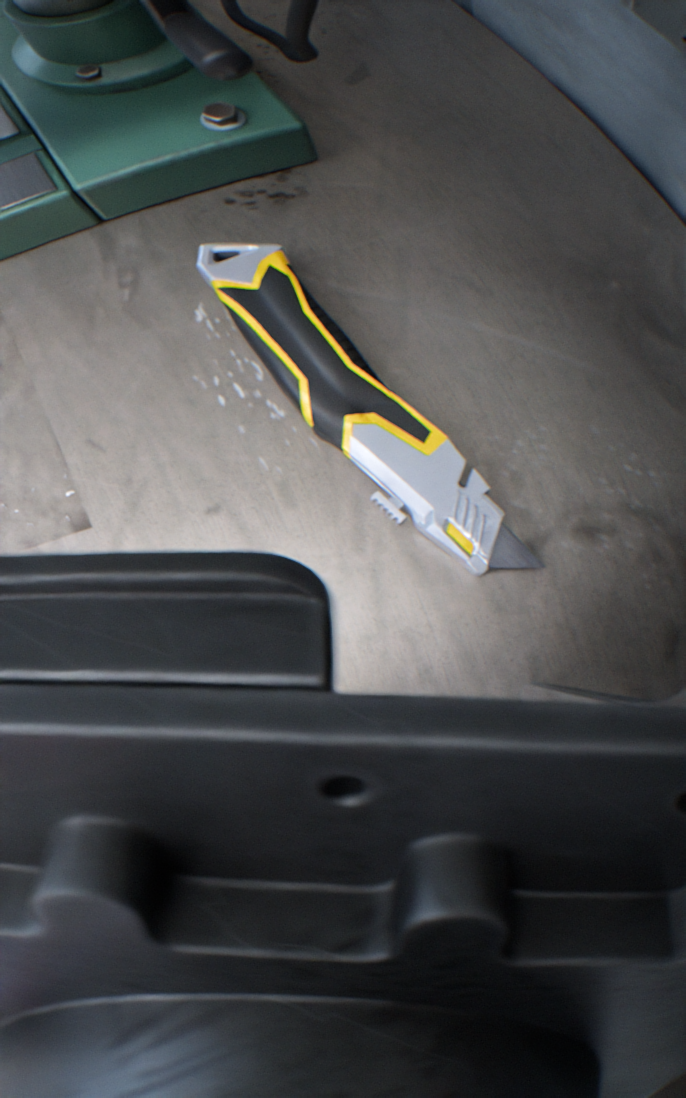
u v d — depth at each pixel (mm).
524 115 213
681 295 209
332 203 267
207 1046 52
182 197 293
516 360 251
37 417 336
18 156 285
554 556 259
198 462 311
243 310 269
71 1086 55
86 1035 58
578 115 200
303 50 163
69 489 334
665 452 230
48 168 281
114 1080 53
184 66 241
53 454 335
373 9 223
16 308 333
